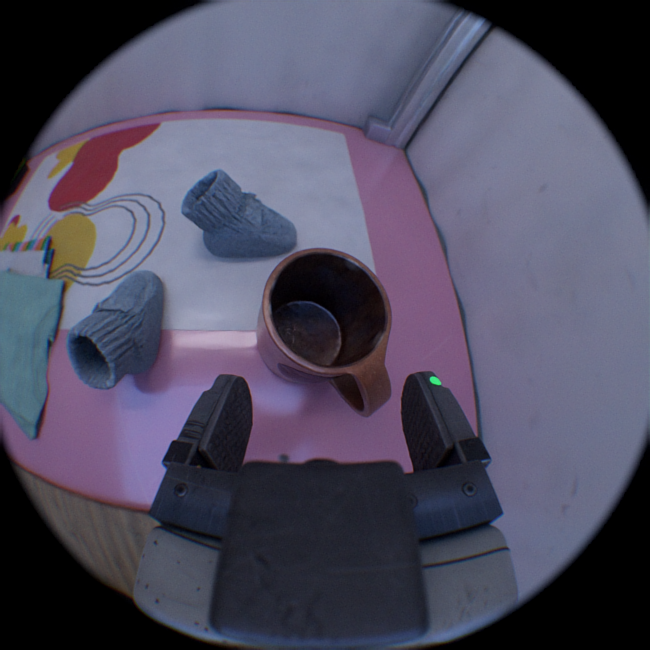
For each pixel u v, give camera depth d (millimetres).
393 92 305
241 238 203
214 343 205
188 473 56
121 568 92
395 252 294
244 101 301
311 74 268
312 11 147
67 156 195
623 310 97
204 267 220
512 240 212
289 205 269
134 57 130
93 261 184
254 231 203
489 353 255
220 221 182
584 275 137
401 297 275
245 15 136
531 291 200
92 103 170
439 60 197
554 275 172
